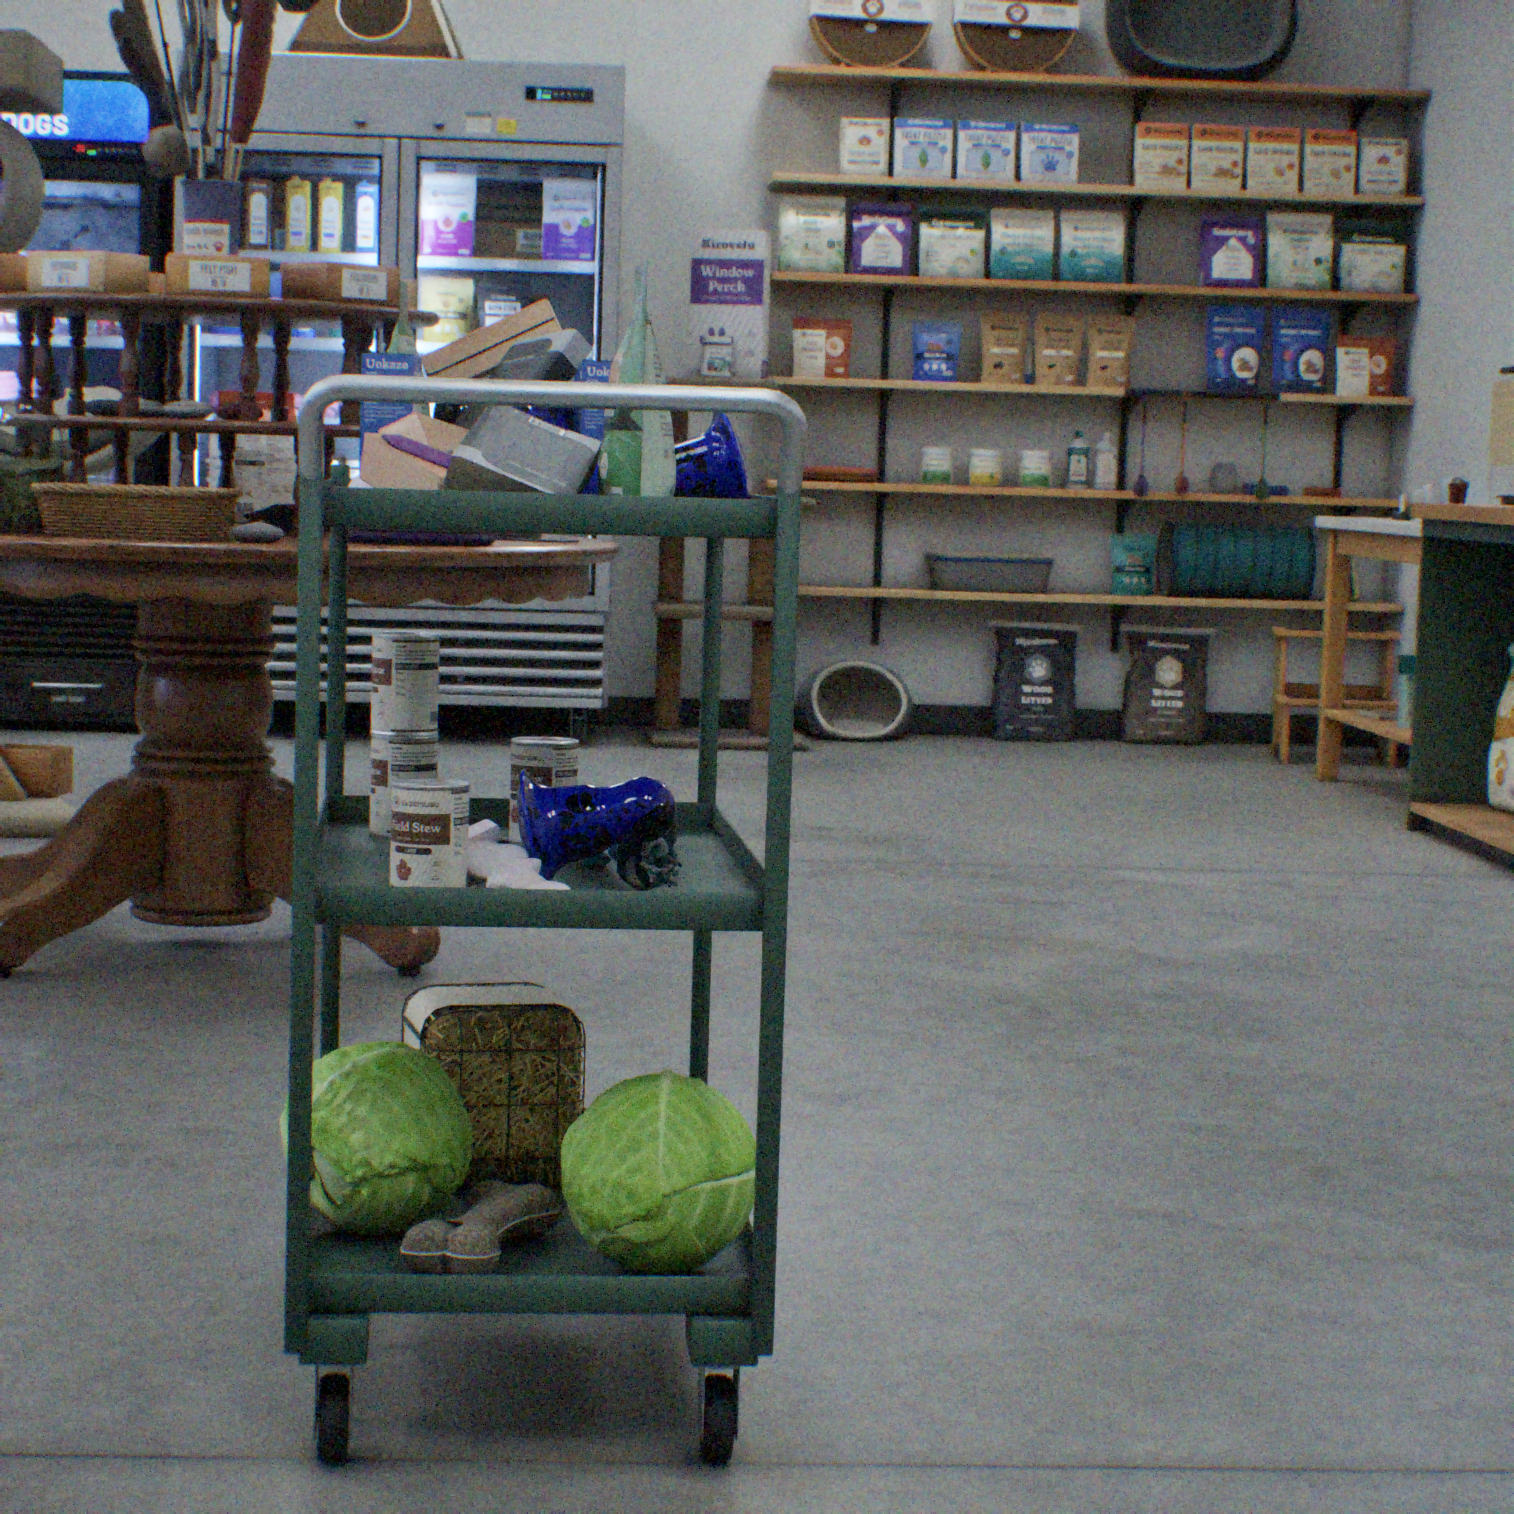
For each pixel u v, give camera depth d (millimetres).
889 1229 3820
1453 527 7977
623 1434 2988
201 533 5092
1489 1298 3585
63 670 9891
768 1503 2804
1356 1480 2920
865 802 8600
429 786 2899
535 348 3277
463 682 9924
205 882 5682
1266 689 10909
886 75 10335
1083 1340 3360
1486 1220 3963
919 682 10835
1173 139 10441
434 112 9714
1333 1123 4528
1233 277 10497
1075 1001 5495
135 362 5401
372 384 2678
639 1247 2916
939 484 10516
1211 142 10450
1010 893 6859
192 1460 2873
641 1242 2910
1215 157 10456
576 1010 5253
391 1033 4995
